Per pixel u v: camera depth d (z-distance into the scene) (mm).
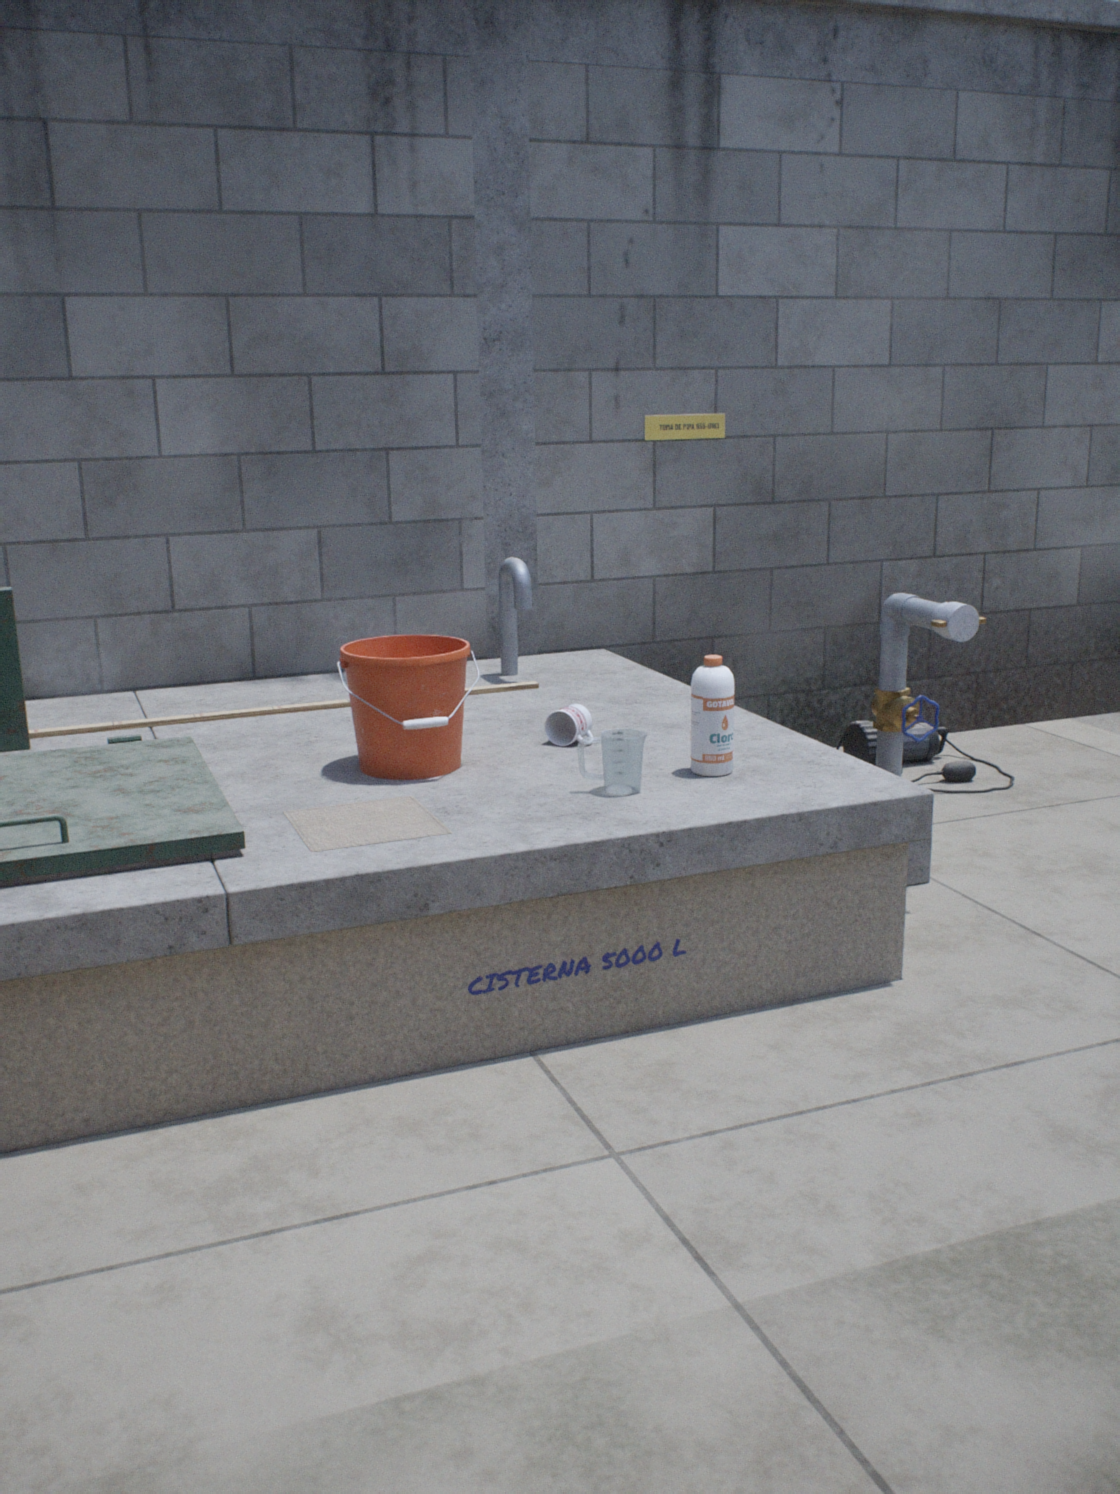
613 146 3852
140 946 2211
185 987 2288
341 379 3735
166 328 3547
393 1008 2433
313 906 2300
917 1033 2596
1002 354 4464
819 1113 2321
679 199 3956
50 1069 2238
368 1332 1804
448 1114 2339
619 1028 2612
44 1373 1737
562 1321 1820
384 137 3629
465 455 3906
